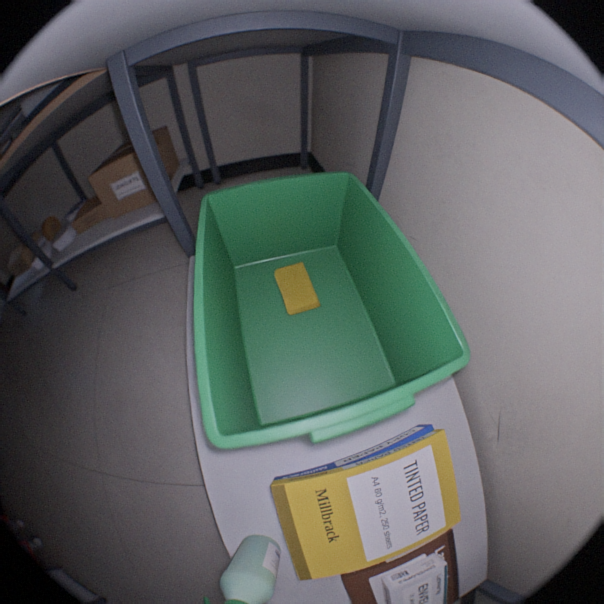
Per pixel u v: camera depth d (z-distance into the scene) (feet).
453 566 0.375
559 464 0.302
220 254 1.281
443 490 0.694
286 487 0.778
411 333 1.012
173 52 0.800
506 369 0.876
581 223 0.310
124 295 2.389
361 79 1.402
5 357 1.485
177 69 1.661
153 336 2.107
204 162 3.345
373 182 1.641
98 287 2.467
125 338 2.074
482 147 0.713
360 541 0.592
